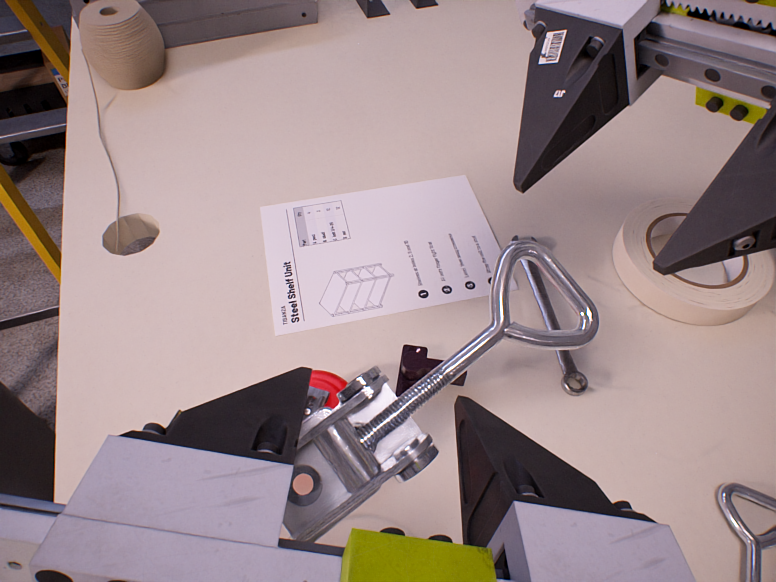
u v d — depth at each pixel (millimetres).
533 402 387
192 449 117
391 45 679
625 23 183
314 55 664
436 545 99
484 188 522
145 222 509
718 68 176
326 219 494
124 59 575
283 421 142
